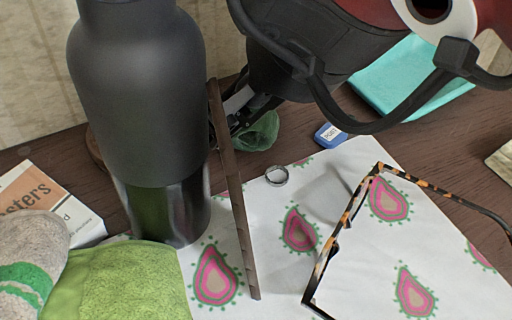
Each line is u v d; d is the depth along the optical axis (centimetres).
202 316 34.5
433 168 44.0
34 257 29.5
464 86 47.8
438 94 49.6
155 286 29.6
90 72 23.0
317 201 41.1
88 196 40.7
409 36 52.7
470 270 37.6
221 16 45.2
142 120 24.7
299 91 31.0
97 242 37.3
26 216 33.1
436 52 18.6
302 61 26.4
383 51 26.4
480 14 17.9
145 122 24.9
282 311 35.0
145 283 29.5
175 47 23.5
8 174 38.9
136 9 21.3
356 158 44.3
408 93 49.6
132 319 26.5
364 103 49.0
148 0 21.3
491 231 40.0
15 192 37.8
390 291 36.2
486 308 35.7
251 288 33.6
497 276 37.3
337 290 36.1
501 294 36.4
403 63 52.5
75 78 24.0
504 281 37.1
